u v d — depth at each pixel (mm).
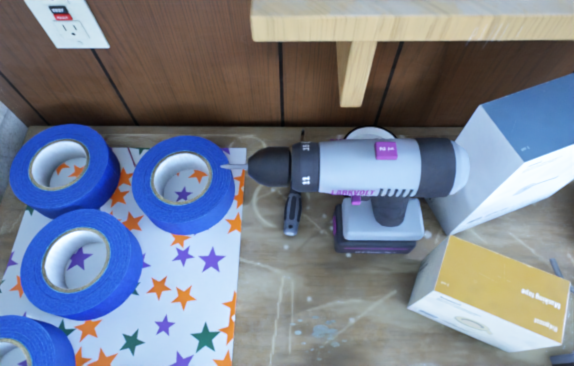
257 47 527
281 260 559
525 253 554
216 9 475
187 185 613
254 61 550
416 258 555
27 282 502
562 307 416
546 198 591
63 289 497
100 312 511
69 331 520
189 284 544
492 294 424
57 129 607
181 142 591
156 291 541
